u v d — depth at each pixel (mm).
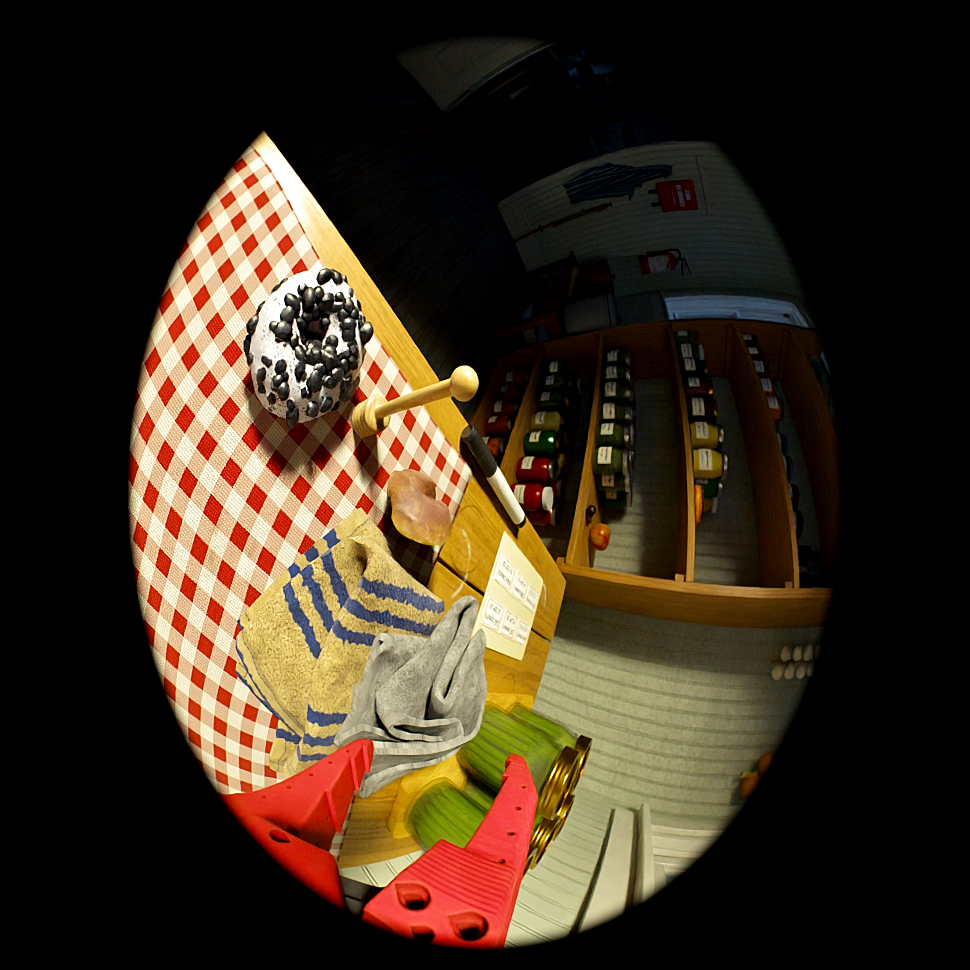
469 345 1334
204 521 81
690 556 498
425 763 149
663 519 842
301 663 112
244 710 86
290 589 114
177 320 50
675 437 944
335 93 390
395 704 131
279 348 94
